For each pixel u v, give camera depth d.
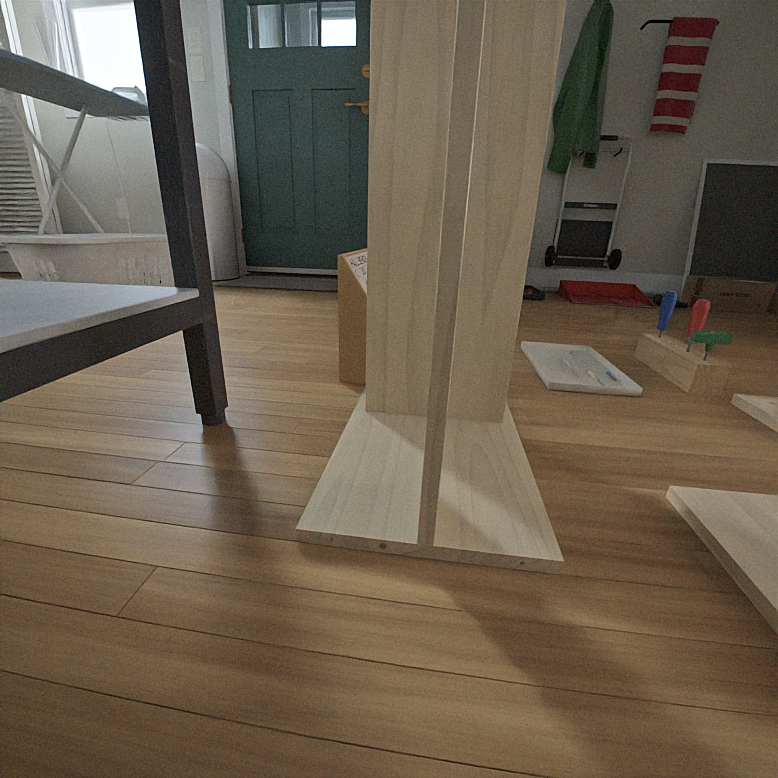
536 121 0.504
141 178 2.437
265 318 1.423
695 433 0.691
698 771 0.246
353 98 2.137
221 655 0.309
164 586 0.366
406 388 0.667
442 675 0.301
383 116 0.525
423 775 0.243
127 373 0.874
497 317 0.603
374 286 0.611
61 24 2.181
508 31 0.473
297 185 2.334
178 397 0.763
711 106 1.928
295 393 0.800
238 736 0.259
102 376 0.852
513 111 0.503
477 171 0.534
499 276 0.581
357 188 2.296
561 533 0.450
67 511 0.454
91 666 0.296
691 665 0.311
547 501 0.503
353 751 0.254
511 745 0.259
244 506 0.476
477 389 0.651
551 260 2.175
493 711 0.278
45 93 1.657
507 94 0.497
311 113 2.183
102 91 1.665
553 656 0.316
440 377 0.335
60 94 1.672
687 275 2.107
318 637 0.326
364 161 2.239
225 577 0.379
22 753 0.242
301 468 0.555
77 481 0.508
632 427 0.705
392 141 0.535
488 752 0.255
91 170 2.459
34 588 0.357
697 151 2.006
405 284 0.604
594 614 0.353
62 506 0.462
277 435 0.639
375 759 0.250
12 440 0.595
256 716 0.270
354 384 0.856
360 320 0.807
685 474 0.569
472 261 0.578
